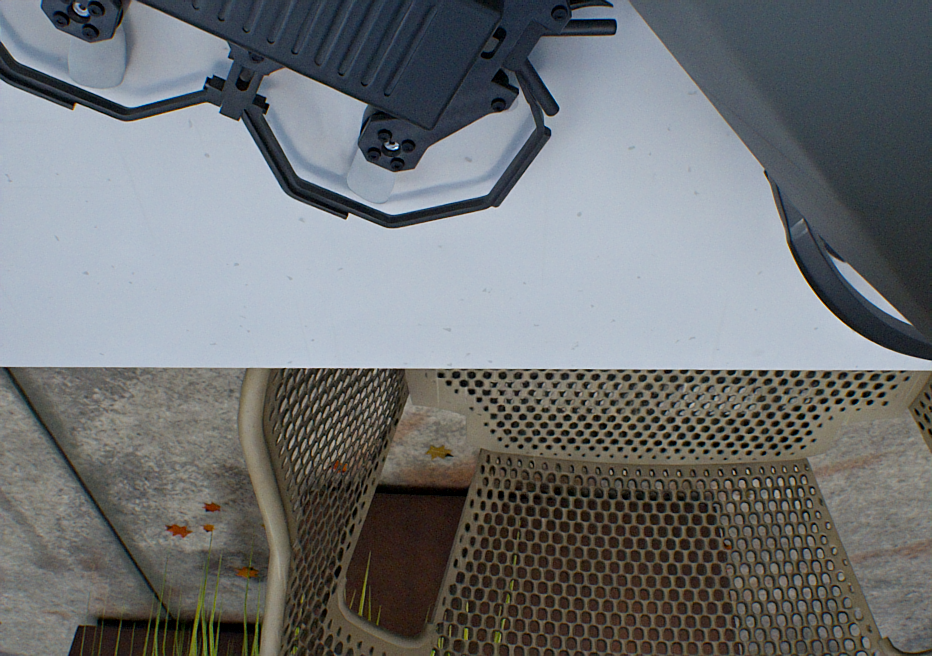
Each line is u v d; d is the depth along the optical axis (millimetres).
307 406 620
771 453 875
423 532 1673
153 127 268
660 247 296
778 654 818
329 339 334
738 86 67
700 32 62
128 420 1633
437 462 1699
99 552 1992
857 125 58
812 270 214
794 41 53
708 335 326
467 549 849
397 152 238
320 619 730
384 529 1675
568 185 279
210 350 340
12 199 290
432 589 1599
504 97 223
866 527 1819
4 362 349
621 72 250
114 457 1721
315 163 275
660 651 1534
